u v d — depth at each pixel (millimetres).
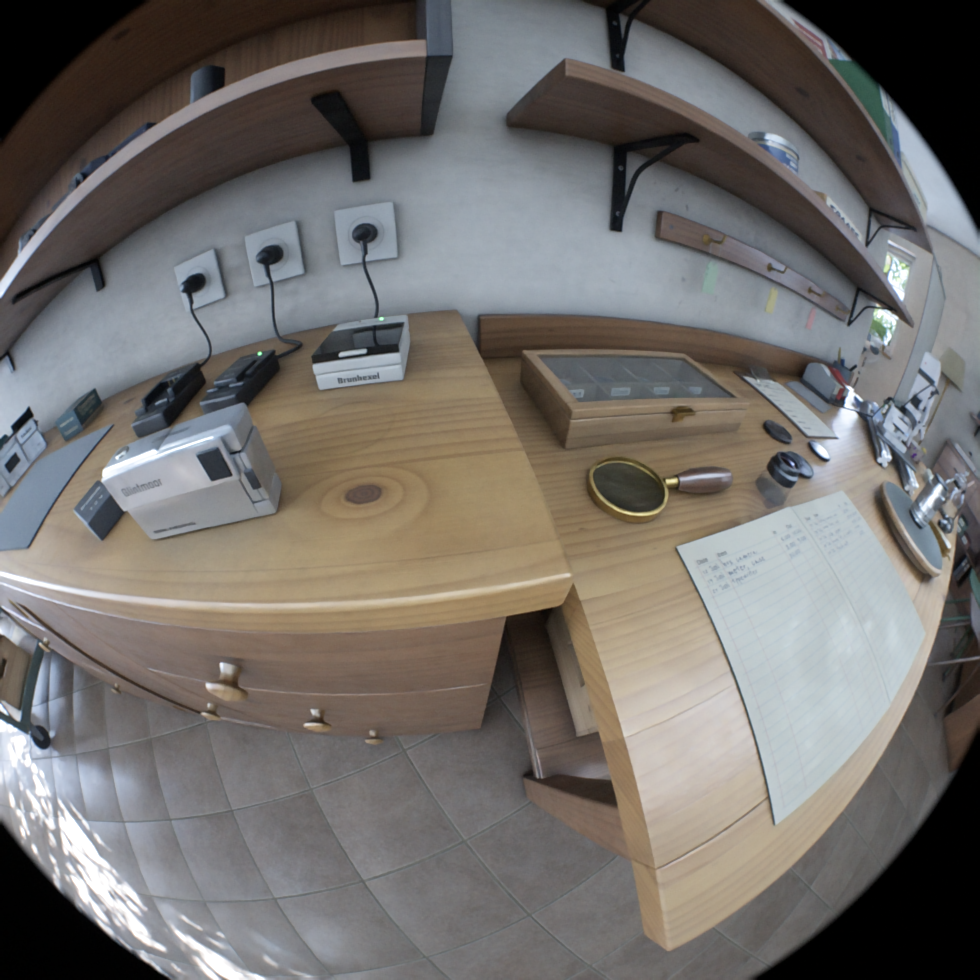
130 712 571
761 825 62
